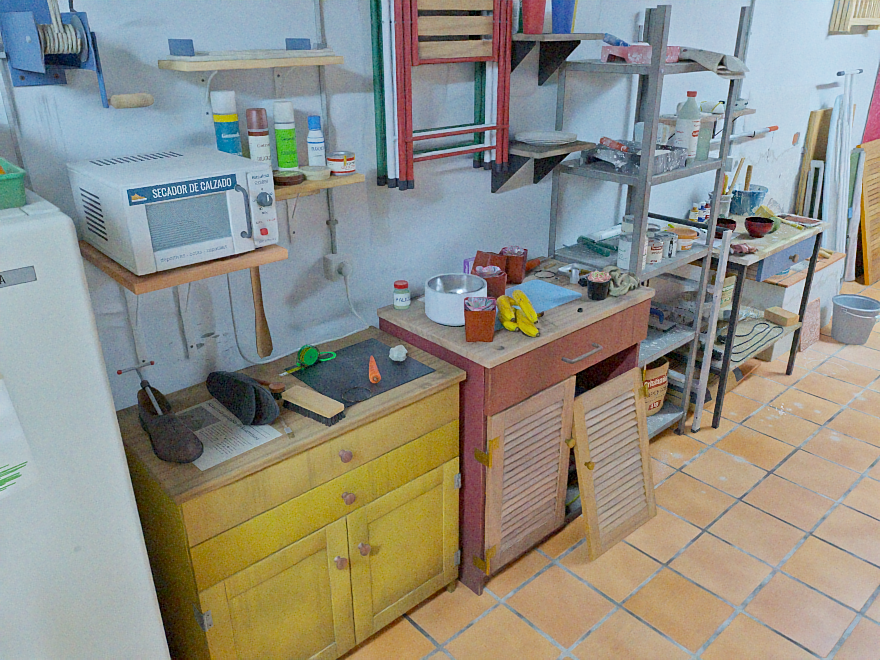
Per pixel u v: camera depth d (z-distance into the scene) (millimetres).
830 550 2398
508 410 1980
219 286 1826
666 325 2886
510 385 1954
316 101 1858
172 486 1434
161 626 1279
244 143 1757
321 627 1838
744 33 2425
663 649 2023
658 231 2651
